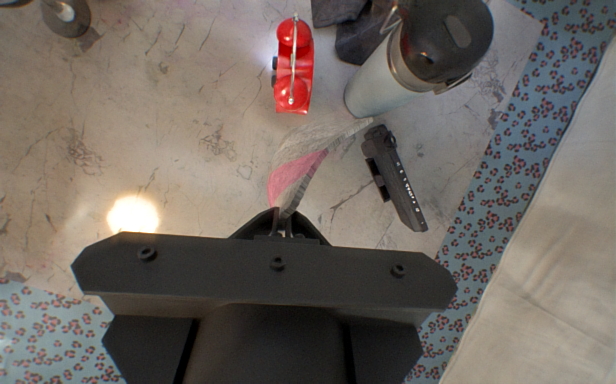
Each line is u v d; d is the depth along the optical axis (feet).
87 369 1.643
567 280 1.424
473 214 1.765
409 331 0.336
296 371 0.243
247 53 1.469
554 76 1.681
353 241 1.700
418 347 0.323
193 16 1.414
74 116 1.425
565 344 1.332
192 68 1.451
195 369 0.260
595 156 1.519
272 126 1.541
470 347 1.816
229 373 0.238
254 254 0.269
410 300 0.251
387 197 1.658
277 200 0.583
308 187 1.617
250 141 1.541
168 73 1.442
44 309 1.562
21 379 1.609
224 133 1.519
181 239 0.272
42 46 1.362
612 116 1.522
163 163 1.508
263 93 1.509
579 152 1.609
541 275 1.558
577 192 1.547
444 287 0.267
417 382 1.917
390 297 0.251
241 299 0.233
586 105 1.673
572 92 1.710
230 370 0.240
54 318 1.576
